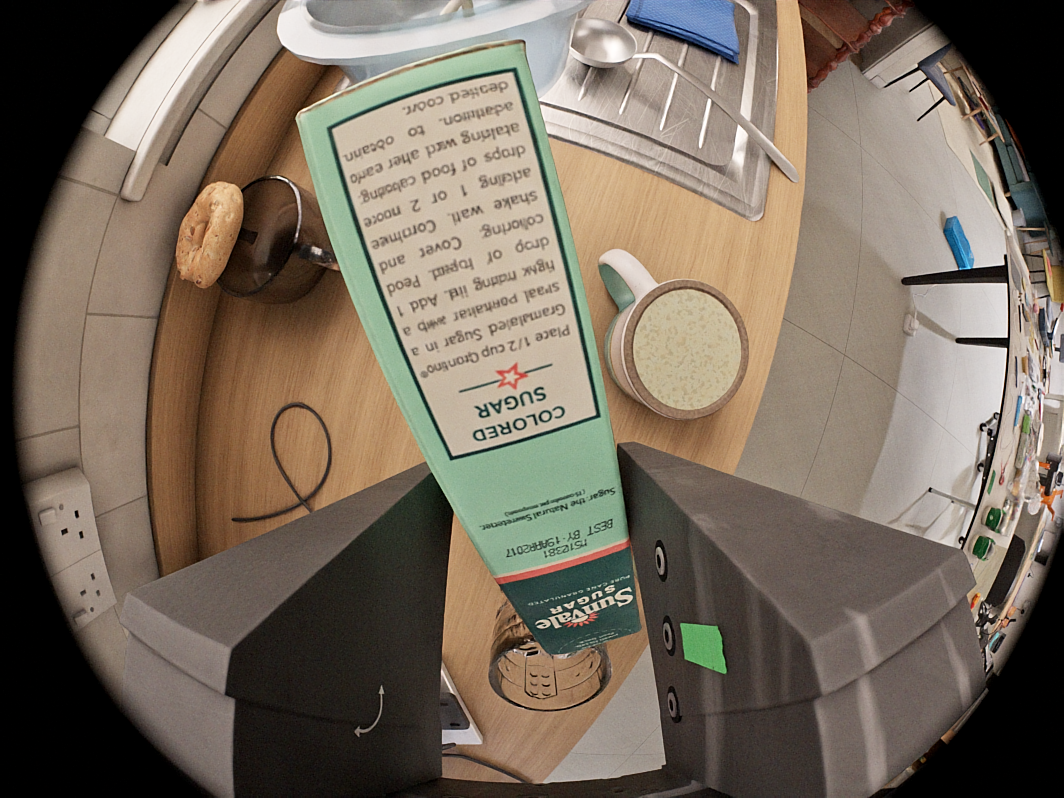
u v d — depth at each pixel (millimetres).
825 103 1176
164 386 249
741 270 331
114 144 89
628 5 299
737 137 322
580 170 317
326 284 315
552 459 76
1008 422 557
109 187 108
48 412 92
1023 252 1354
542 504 81
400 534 67
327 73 288
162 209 184
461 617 349
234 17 113
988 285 1324
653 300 249
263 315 313
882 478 1352
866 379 1299
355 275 54
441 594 83
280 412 319
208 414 317
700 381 255
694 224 326
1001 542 626
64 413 114
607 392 335
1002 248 1318
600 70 310
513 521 82
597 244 324
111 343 169
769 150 309
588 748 1415
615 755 1434
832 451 1316
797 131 320
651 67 311
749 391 342
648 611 75
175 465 281
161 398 247
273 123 264
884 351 1294
